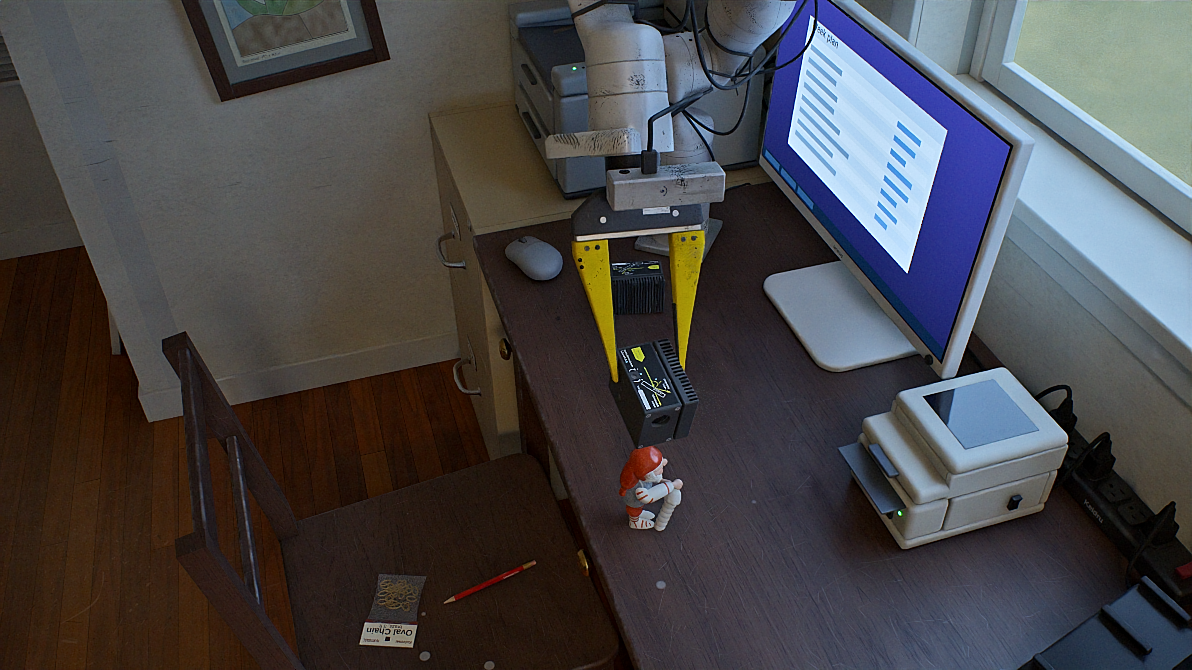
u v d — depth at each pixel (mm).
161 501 2256
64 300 2823
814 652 1083
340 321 2448
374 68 2094
